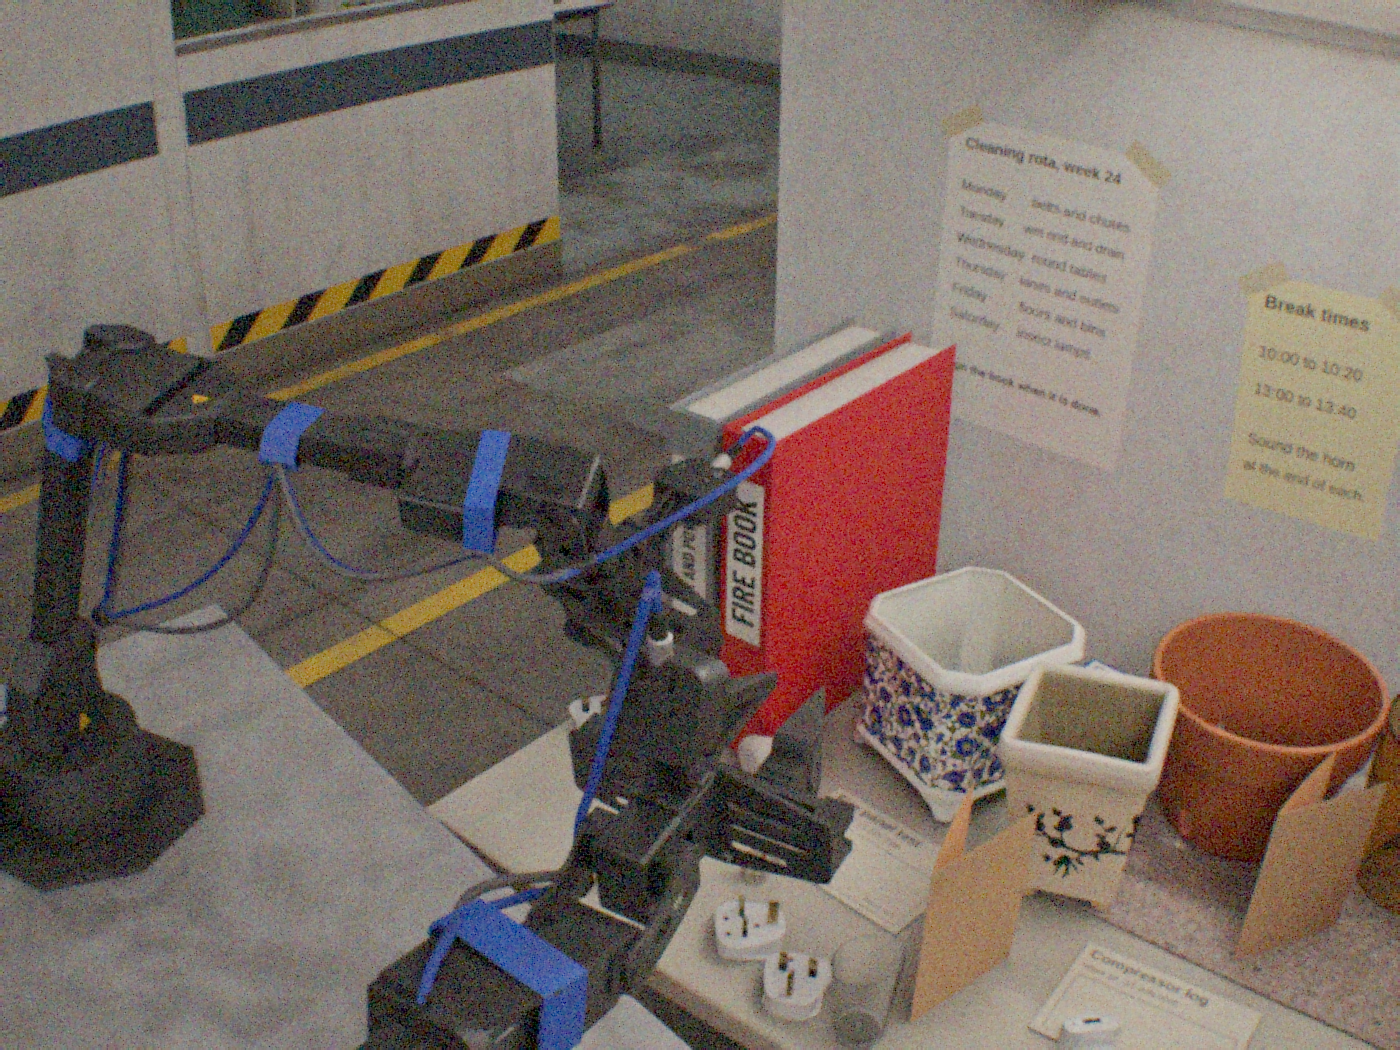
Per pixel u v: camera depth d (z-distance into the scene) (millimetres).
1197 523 1236
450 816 1171
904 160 1312
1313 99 1027
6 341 3633
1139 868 1097
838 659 1282
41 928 996
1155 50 1103
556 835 1151
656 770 639
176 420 876
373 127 4376
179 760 1177
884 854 1124
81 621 1058
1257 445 1168
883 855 1123
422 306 4773
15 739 1078
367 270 4547
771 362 1250
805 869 674
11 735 1083
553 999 562
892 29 1266
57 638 1027
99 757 1063
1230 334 1151
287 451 885
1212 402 1185
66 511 966
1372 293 1051
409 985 554
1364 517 1120
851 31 1297
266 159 4110
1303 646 1155
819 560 1198
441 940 574
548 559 899
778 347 1503
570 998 573
